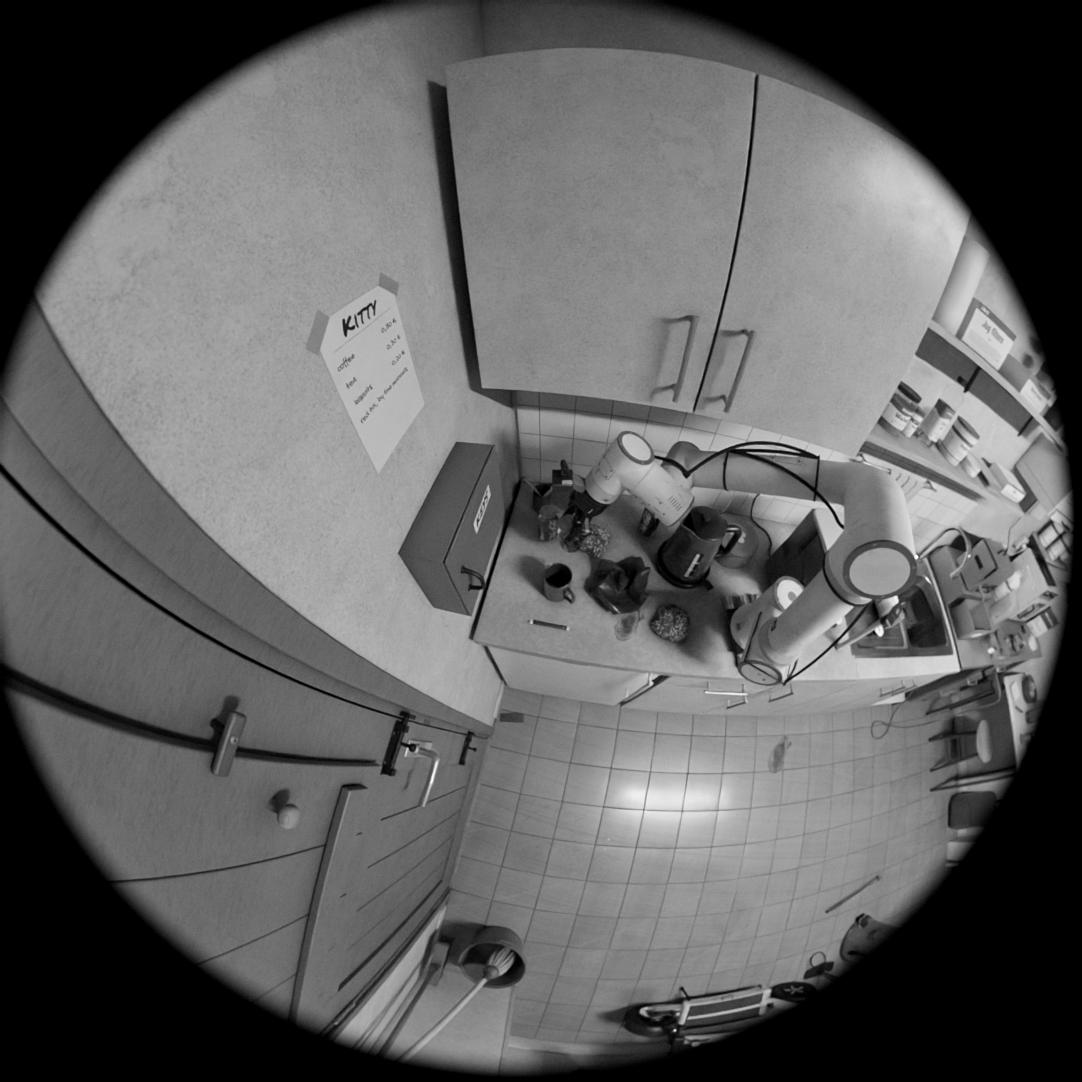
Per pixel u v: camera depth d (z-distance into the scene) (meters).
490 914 0.898
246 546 0.218
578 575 0.998
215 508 0.184
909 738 1.019
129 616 0.114
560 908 0.913
